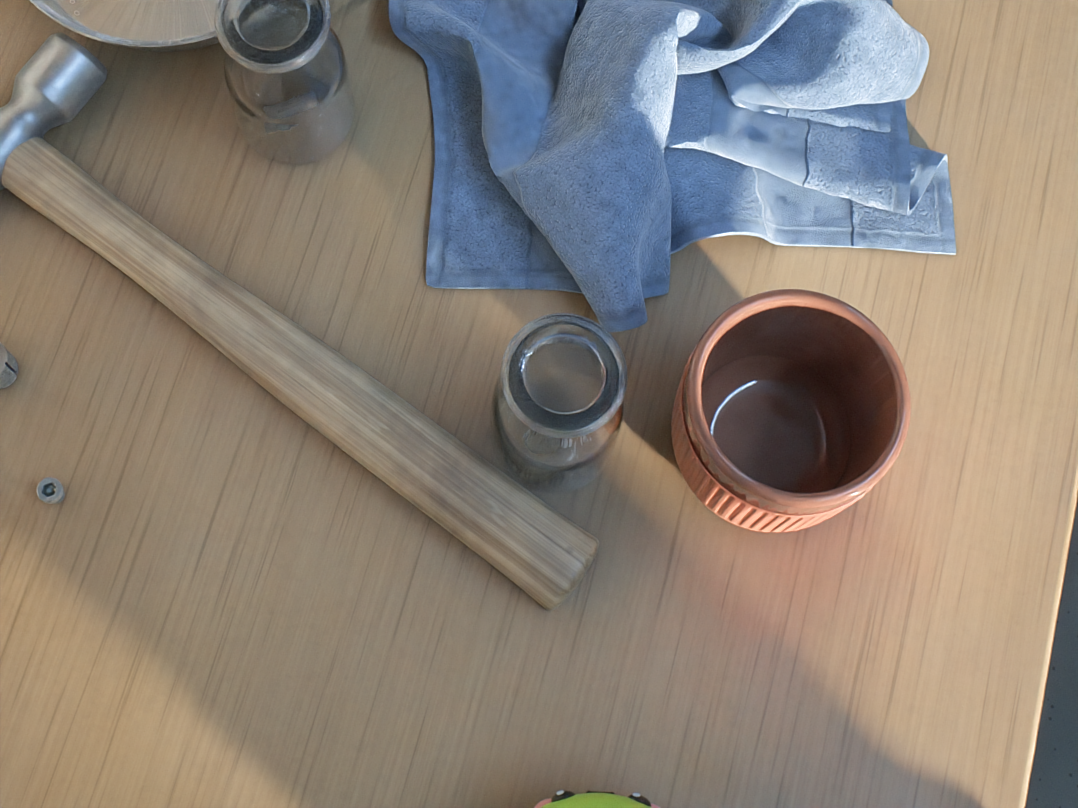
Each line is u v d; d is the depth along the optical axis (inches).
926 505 27.77
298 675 27.08
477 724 26.75
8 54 31.12
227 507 28.07
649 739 26.60
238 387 28.78
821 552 27.54
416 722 26.78
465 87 30.45
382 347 28.96
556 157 28.31
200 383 28.82
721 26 30.03
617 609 27.31
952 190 29.69
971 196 29.64
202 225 29.84
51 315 29.33
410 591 27.50
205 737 26.79
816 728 26.59
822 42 29.37
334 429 27.67
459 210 29.63
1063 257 29.20
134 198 30.05
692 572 27.49
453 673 27.03
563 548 26.73
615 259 27.76
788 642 27.06
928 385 28.47
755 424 28.06
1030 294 28.98
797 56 29.79
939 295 29.02
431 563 27.65
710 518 27.79
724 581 27.42
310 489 28.13
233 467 28.30
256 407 28.65
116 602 27.57
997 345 28.68
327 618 27.39
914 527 27.64
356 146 30.29
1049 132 30.02
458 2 31.10
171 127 30.52
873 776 26.31
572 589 26.69
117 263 28.93
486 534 26.92
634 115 28.00
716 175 29.44
